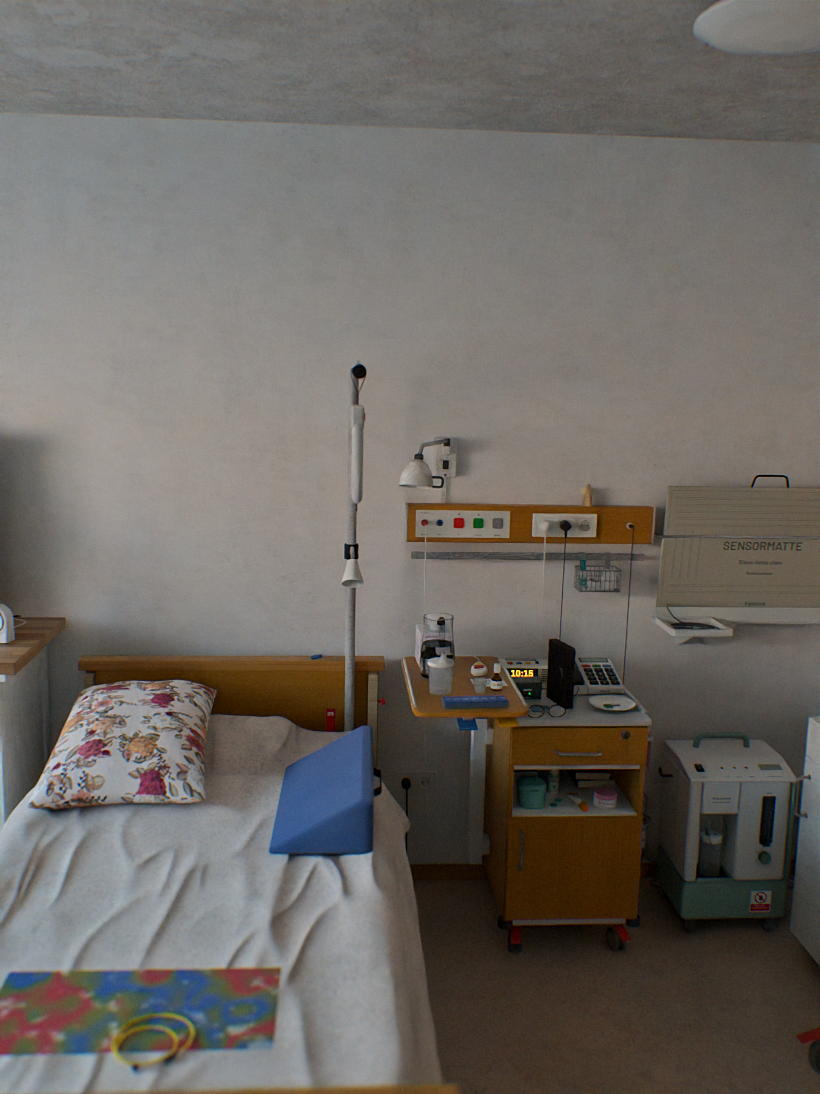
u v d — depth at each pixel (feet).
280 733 10.352
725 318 11.197
